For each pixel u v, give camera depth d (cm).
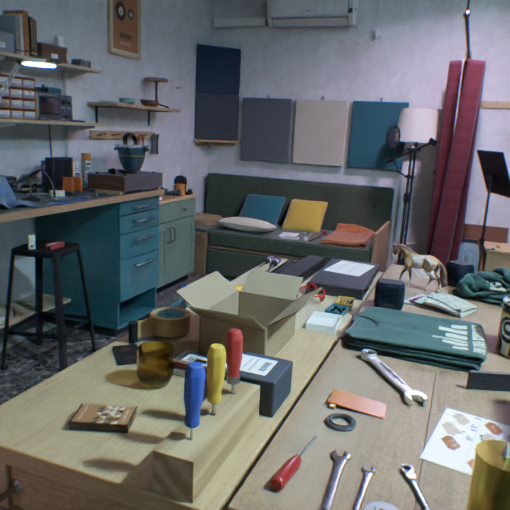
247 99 533.7
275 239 461.7
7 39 286.8
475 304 181.8
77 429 99.8
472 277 187.0
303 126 518.7
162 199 421.1
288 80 521.0
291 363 115.4
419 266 193.3
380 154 497.9
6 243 328.8
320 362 135.3
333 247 444.3
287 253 459.5
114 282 331.2
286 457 91.1
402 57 480.3
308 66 511.6
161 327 143.4
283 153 531.1
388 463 90.9
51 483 97.0
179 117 501.5
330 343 146.8
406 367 129.2
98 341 333.7
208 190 558.6
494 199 475.5
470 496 74.3
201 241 487.0
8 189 265.4
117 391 114.6
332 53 501.4
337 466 88.3
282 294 151.7
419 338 138.5
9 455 93.4
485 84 460.8
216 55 522.4
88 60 376.4
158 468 82.9
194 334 148.2
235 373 99.5
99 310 339.6
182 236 451.4
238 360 98.7
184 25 489.3
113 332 341.5
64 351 283.9
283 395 112.6
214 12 534.6
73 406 107.7
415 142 459.8
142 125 447.4
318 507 79.3
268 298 152.3
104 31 388.2
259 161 547.5
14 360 301.7
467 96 412.9
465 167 422.7
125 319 351.2
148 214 349.5
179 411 107.9
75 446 94.5
